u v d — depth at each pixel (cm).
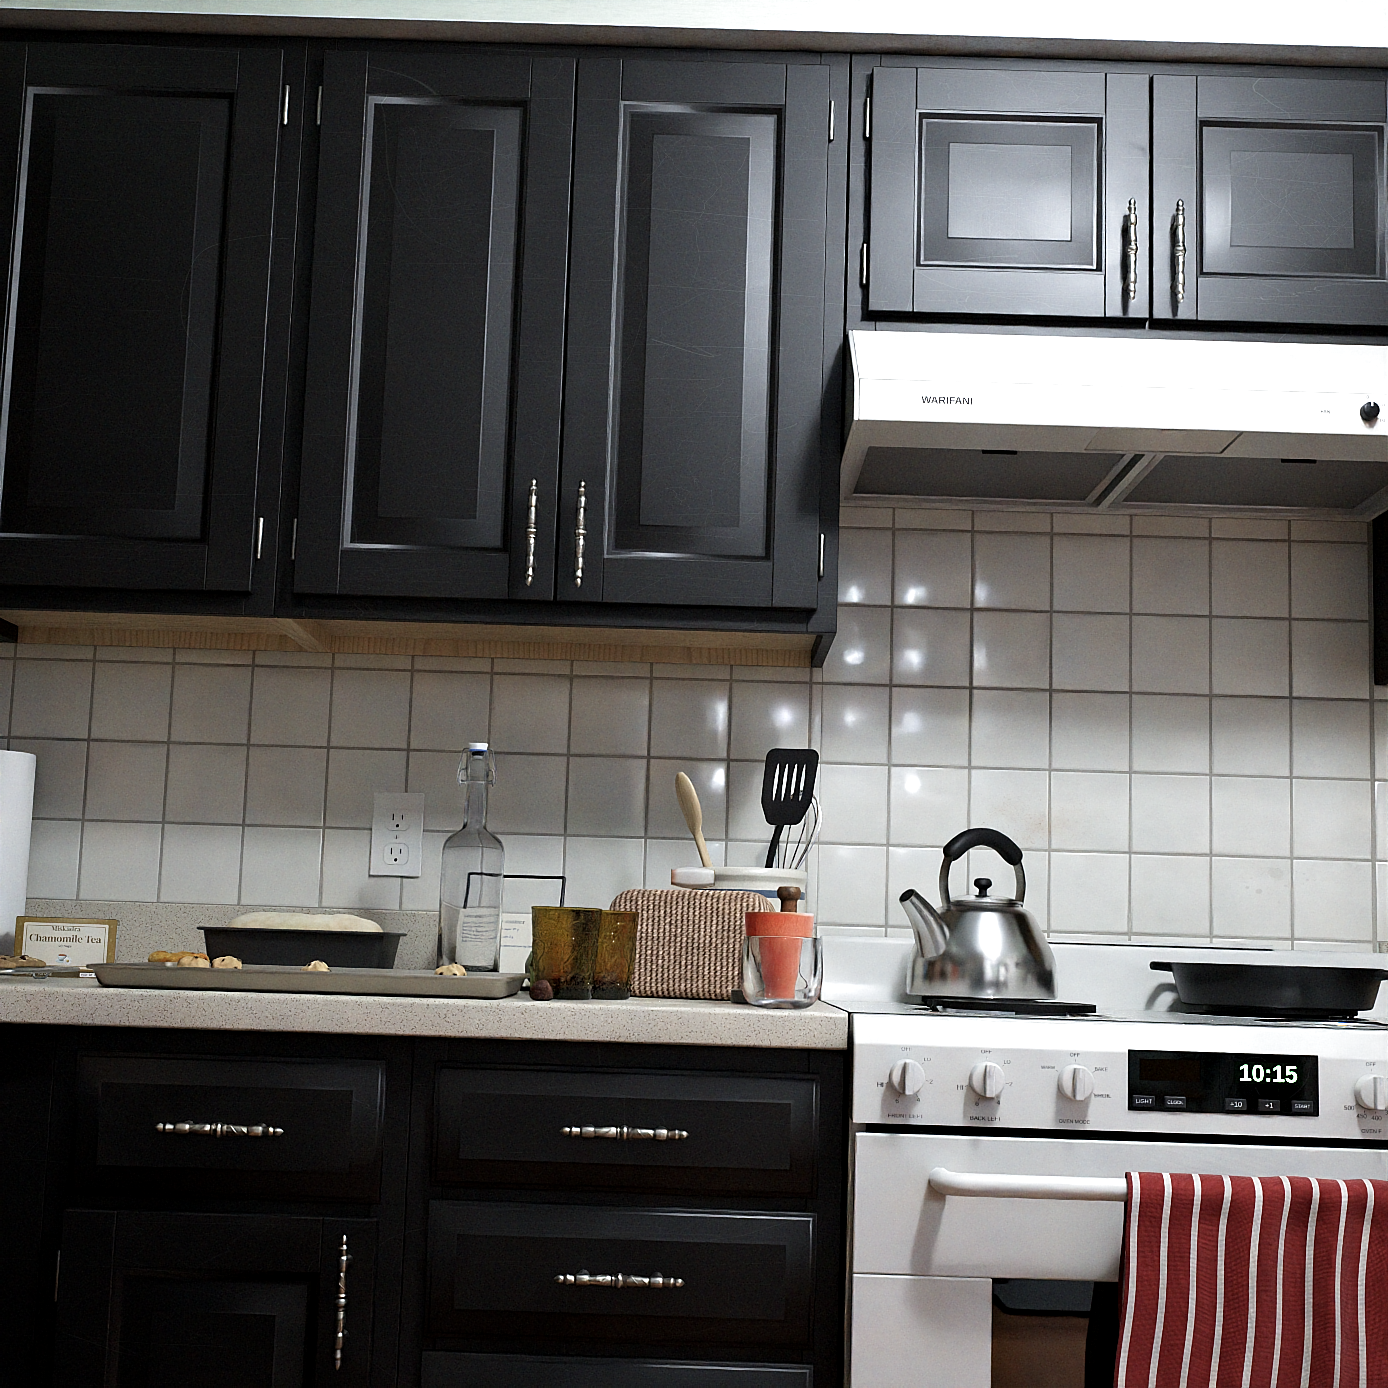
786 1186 207.7
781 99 253.4
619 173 252.4
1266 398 234.3
